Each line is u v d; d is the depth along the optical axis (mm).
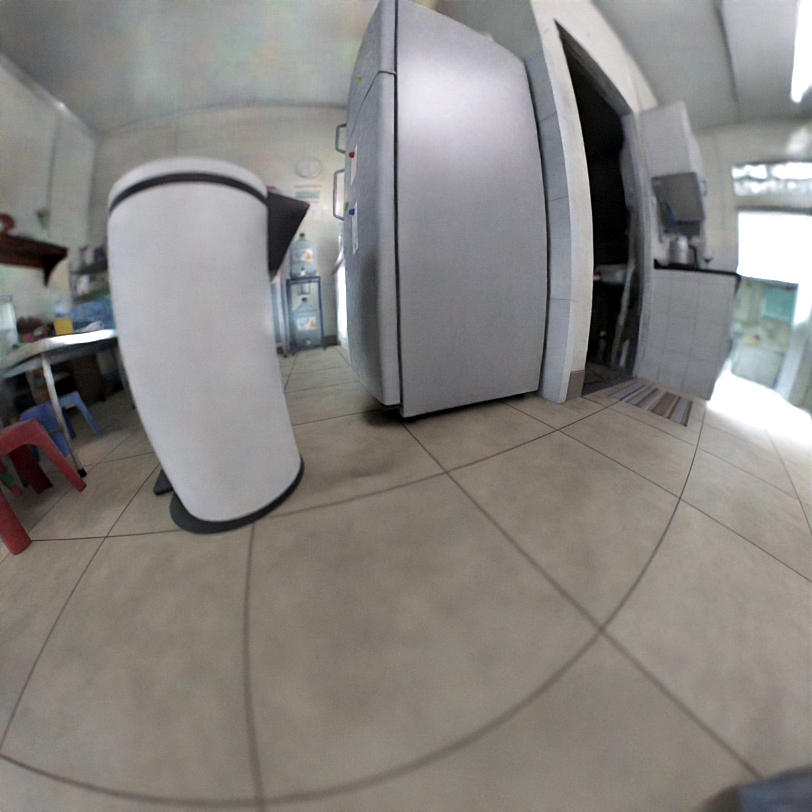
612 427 639
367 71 287
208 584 211
